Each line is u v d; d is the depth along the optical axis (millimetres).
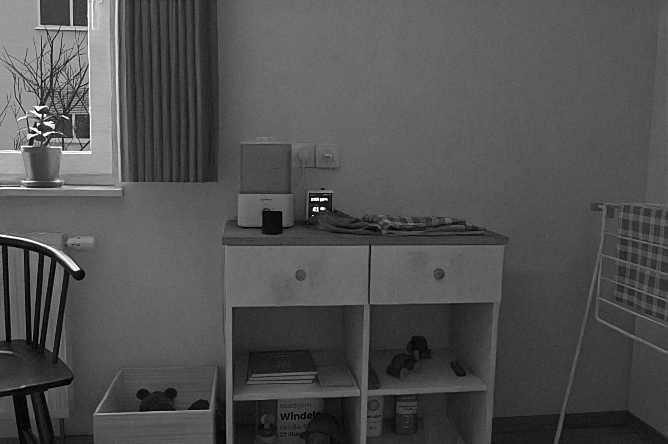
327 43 1971
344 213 1954
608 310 2232
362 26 1980
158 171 1806
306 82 1976
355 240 1653
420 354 1990
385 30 1992
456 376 1864
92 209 1930
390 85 2016
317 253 1645
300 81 1973
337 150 2007
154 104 1788
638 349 2234
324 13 1958
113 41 1878
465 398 1979
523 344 2199
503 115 2083
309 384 1779
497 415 2220
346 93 1999
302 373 1788
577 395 2257
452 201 2095
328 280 1658
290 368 1808
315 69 1975
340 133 2012
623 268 1677
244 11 1922
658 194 2128
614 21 2099
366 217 1856
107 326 1982
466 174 2091
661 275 1520
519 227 2142
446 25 2018
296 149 1988
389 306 2097
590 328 2230
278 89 1967
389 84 2015
